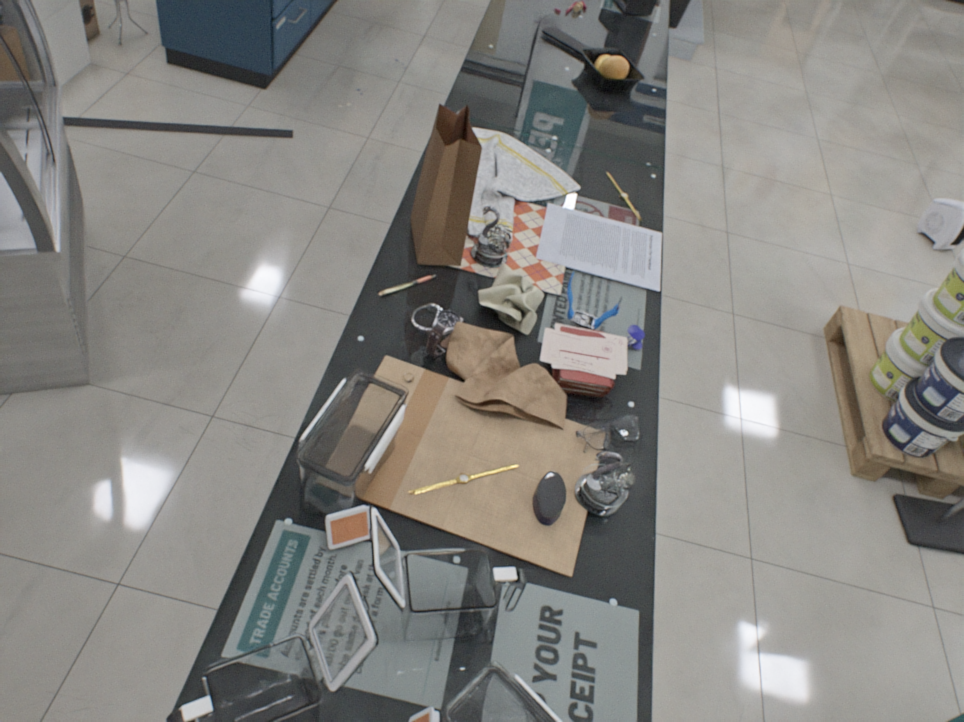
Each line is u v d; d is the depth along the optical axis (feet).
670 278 11.166
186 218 10.192
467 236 5.520
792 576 8.099
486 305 4.928
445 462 4.151
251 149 11.476
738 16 18.499
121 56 12.543
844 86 16.819
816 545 8.423
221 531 7.307
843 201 13.504
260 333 9.066
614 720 3.432
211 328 8.985
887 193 13.966
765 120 15.078
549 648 3.601
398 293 5.045
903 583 8.290
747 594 7.857
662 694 7.001
